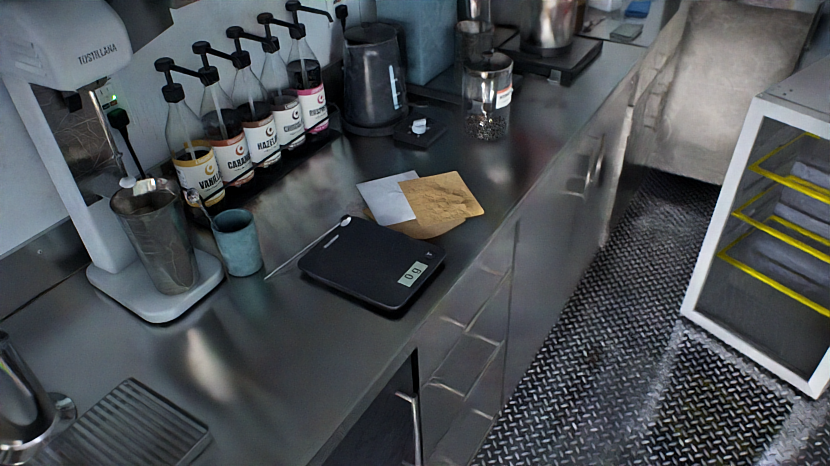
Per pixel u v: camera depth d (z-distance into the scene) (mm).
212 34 1192
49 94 841
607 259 2412
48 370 911
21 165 957
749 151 1696
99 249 1003
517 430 1828
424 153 1356
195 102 1209
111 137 858
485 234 1123
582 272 2129
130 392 845
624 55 1732
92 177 937
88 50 742
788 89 1647
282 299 1010
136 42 923
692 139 2576
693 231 2527
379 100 1381
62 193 948
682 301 2217
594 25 1923
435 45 1549
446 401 1264
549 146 1358
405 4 1451
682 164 2663
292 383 875
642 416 1848
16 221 979
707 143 2551
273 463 777
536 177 1264
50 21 715
